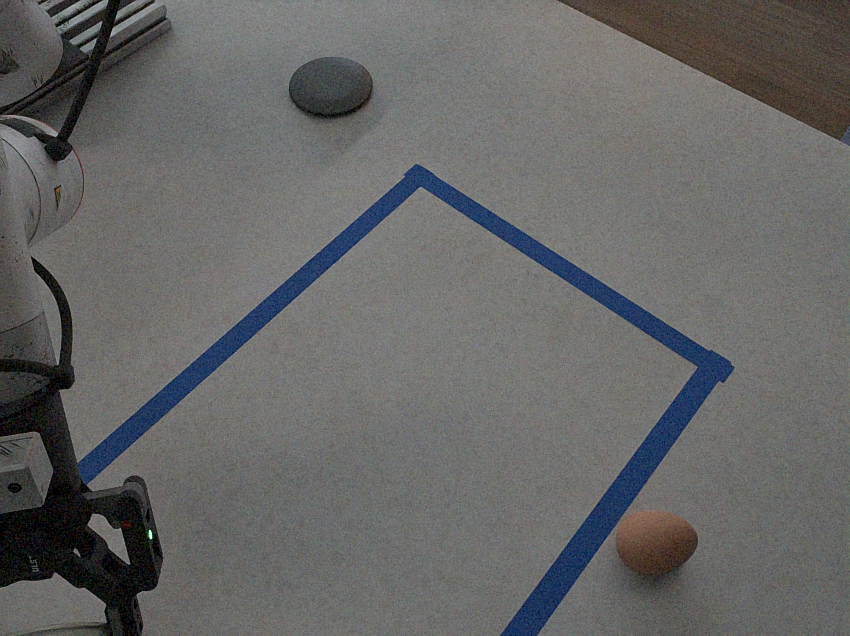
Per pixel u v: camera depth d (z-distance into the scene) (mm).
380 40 860
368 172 757
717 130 791
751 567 560
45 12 782
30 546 412
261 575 554
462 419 620
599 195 744
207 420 617
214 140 778
